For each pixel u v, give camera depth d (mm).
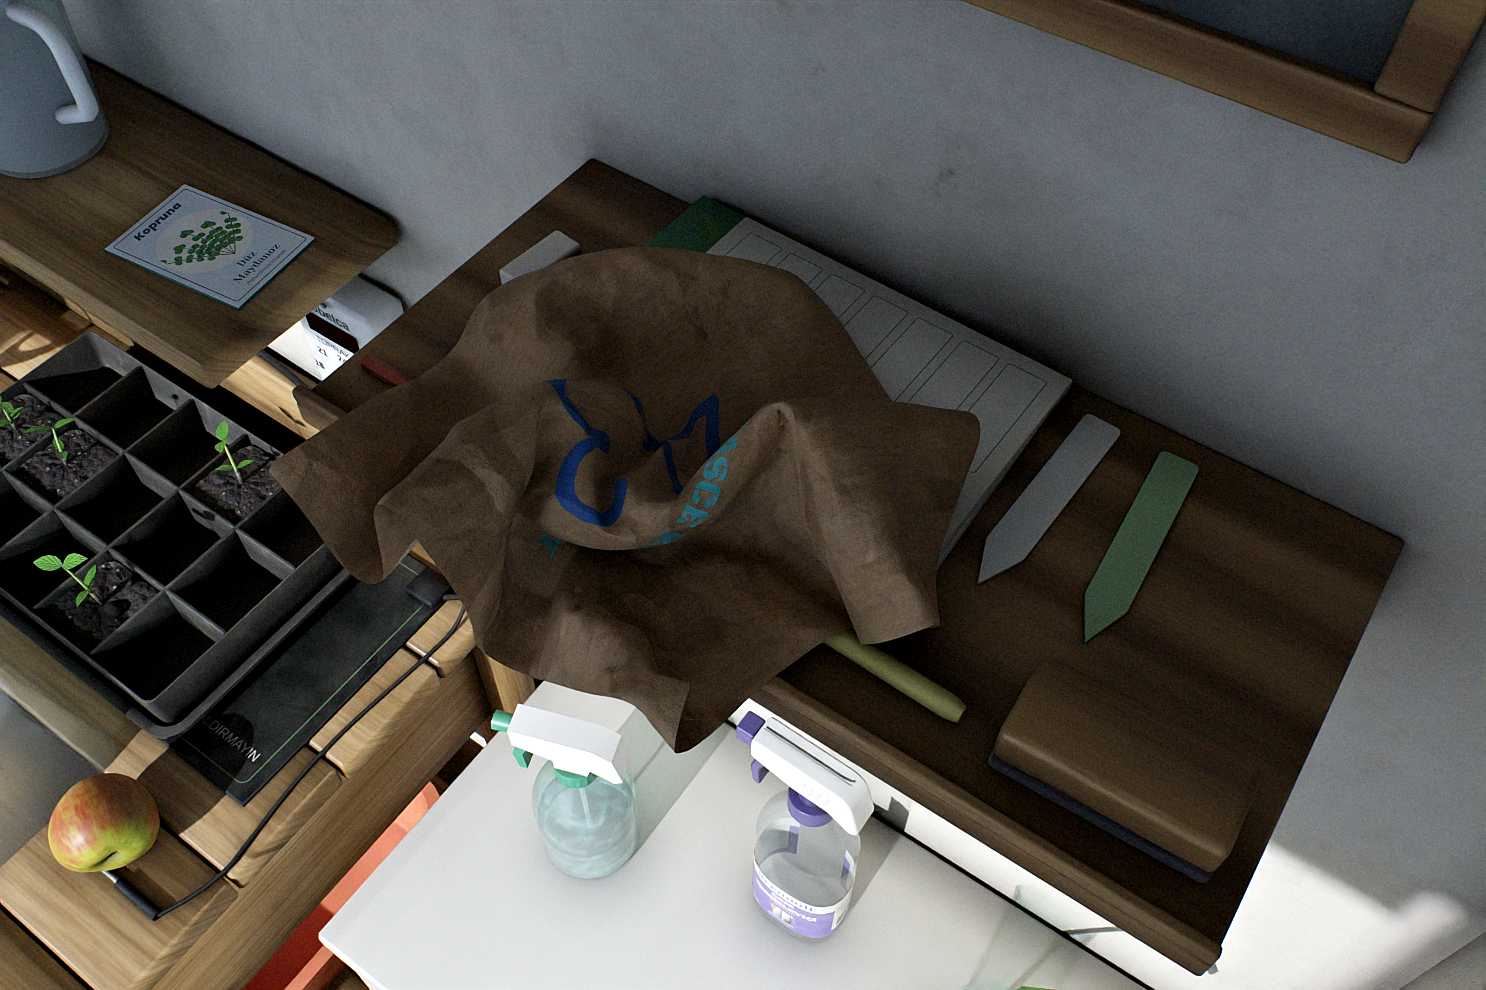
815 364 552
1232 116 445
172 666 1064
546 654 482
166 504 1110
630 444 504
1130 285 522
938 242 569
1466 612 533
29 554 1102
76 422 1167
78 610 1047
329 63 764
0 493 1137
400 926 978
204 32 827
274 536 1138
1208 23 419
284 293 796
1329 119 411
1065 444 553
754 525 509
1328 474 527
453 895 993
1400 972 745
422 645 1090
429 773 1217
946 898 994
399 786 1177
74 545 1139
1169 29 422
